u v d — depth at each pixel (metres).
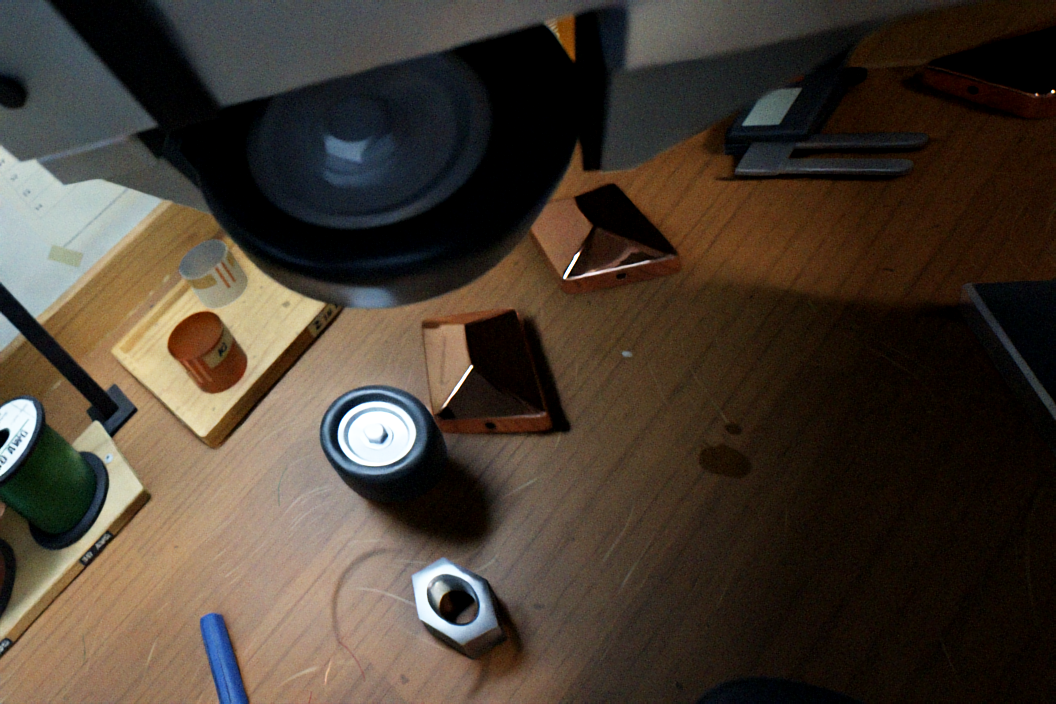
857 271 0.240
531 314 0.315
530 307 0.318
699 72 0.059
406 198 0.085
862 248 0.245
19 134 0.091
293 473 0.330
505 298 0.332
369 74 0.095
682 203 0.310
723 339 0.250
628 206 0.312
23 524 0.422
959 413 0.192
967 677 0.155
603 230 0.299
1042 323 0.185
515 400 0.268
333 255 0.081
